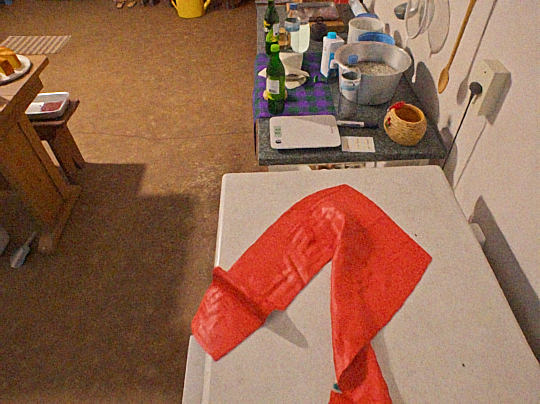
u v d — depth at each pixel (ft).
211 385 2.081
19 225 6.911
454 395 2.023
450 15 3.704
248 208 2.980
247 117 9.177
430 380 2.079
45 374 5.082
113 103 9.682
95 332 5.486
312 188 3.125
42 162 6.306
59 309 5.743
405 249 2.678
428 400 2.009
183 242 6.583
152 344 5.355
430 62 4.223
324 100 4.457
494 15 3.000
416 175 3.212
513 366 2.120
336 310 2.298
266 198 3.053
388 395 1.977
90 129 8.922
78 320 5.617
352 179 3.191
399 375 2.102
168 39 12.267
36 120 6.615
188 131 8.813
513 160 2.846
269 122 4.179
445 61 3.865
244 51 11.582
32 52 11.791
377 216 2.893
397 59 4.439
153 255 6.405
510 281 2.941
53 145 6.919
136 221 6.933
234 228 2.841
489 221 3.206
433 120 4.217
